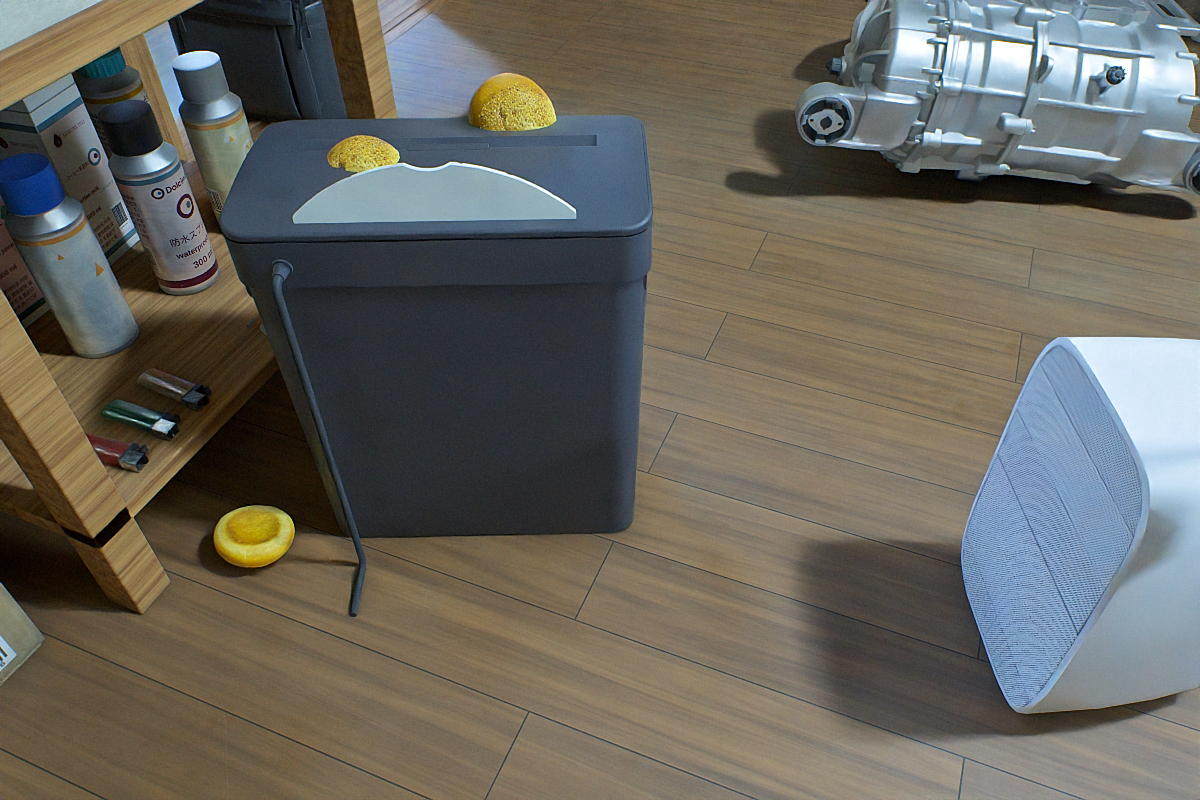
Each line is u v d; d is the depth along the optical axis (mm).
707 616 895
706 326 1207
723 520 978
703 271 1293
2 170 854
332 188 677
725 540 960
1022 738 806
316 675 852
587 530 962
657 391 1120
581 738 807
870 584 920
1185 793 771
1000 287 1264
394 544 958
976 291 1258
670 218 1388
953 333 1195
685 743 804
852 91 1286
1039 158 1337
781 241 1344
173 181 976
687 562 940
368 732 812
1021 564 788
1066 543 712
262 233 691
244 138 1074
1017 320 1213
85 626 890
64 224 882
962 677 847
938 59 1260
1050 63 1229
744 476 1022
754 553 948
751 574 929
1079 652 704
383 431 847
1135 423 633
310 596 913
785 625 887
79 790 777
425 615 897
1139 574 636
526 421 842
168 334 1009
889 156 1400
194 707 830
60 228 880
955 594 911
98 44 671
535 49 1815
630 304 753
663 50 1809
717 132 1575
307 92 1515
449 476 895
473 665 858
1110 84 1248
